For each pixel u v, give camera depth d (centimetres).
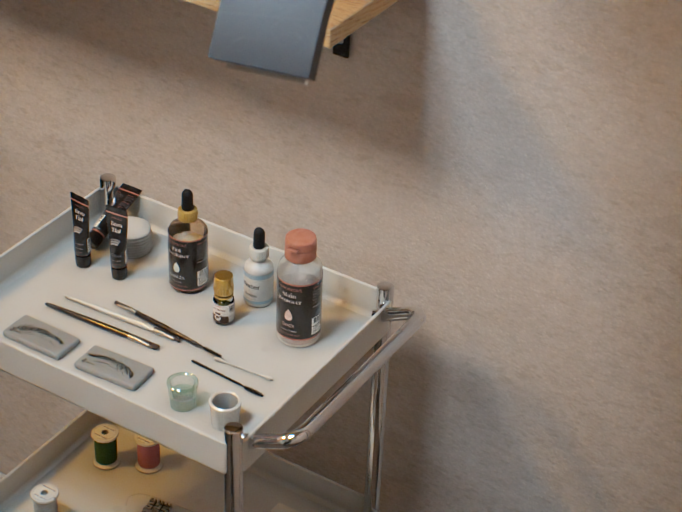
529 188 180.2
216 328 188.4
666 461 188.2
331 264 201.9
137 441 212.7
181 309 191.1
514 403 196.5
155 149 208.9
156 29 199.0
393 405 207.8
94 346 183.6
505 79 175.1
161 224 203.6
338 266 201.4
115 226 191.9
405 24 178.7
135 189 203.6
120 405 172.7
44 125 218.1
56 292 192.9
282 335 185.6
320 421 166.9
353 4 164.3
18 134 221.8
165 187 211.3
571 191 177.4
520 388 194.9
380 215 193.8
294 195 199.7
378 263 197.6
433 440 206.9
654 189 171.6
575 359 188.2
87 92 210.7
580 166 175.3
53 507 204.6
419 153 186.2
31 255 196.7
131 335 185.6
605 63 167.6
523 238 184.0
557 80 171.7
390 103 185.0
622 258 178.0
